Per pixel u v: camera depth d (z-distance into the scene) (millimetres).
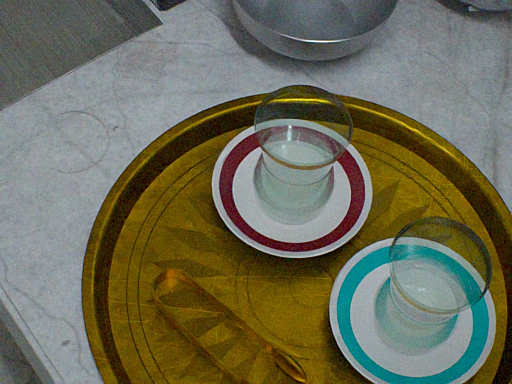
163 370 561
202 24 715
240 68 694
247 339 575
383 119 657
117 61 691
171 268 585
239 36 711
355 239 617
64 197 626
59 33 719
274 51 705
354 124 665
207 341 573
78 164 641
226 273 599
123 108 668
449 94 692
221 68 693
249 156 633
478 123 679
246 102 655
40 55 706
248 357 568
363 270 588
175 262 601
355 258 588
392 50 712
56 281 592
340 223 607
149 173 628
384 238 618
